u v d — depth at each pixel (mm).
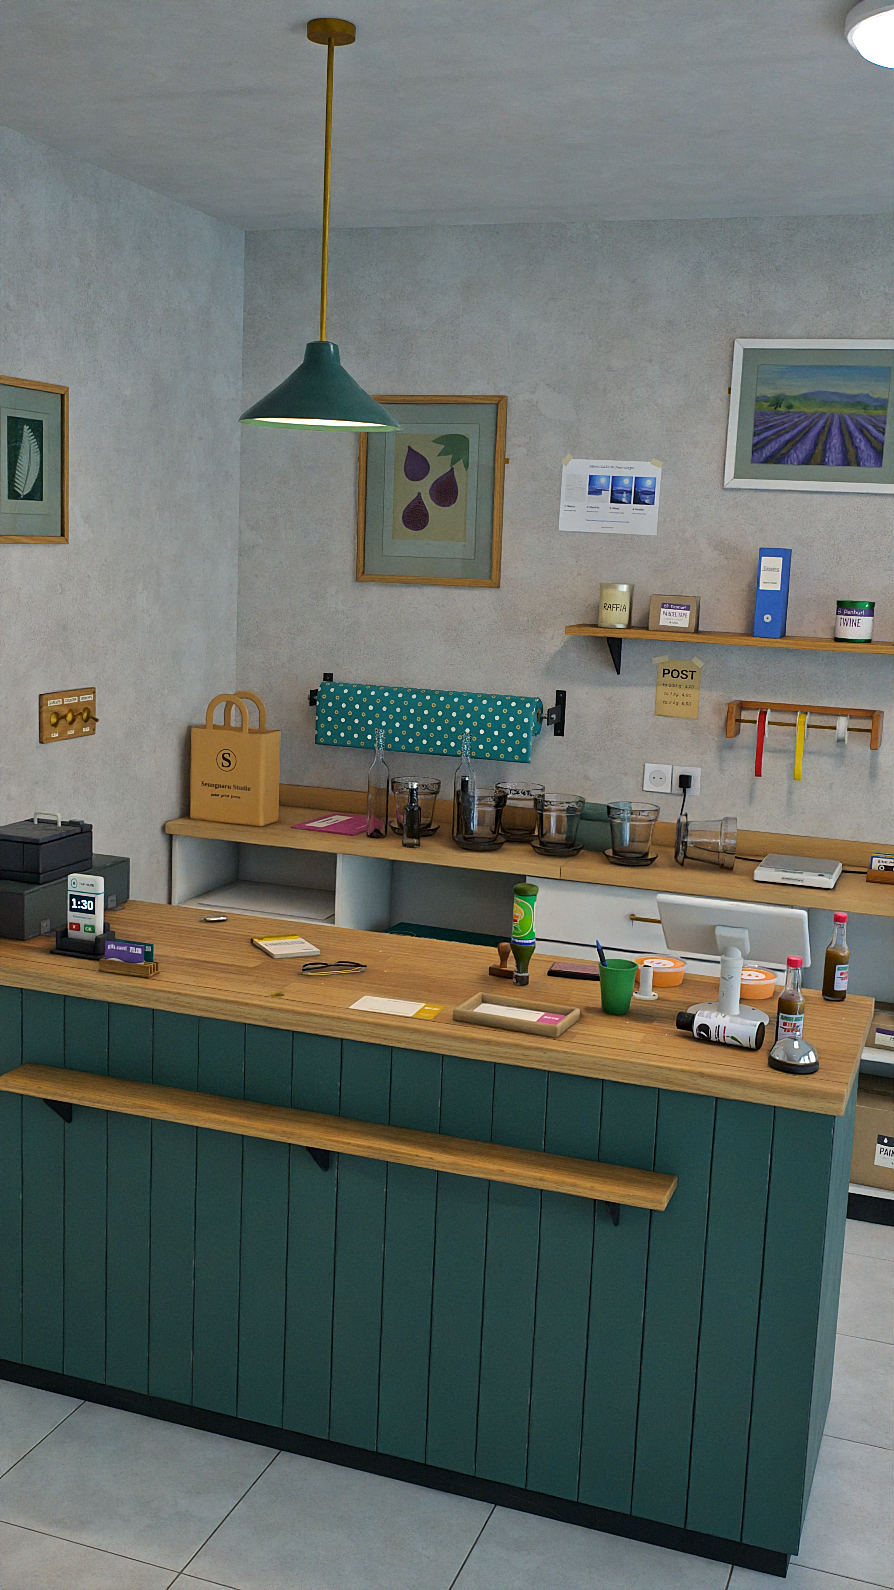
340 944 3295
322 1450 3018
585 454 4593
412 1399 2888
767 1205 2613
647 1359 2720
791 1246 2606
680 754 4618
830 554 4398
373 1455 2981
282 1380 2978
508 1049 2697
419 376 4732
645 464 4537
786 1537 2678
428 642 4837
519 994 2986
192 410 4655
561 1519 2865
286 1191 2919
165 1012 2955
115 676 4386
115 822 4457
